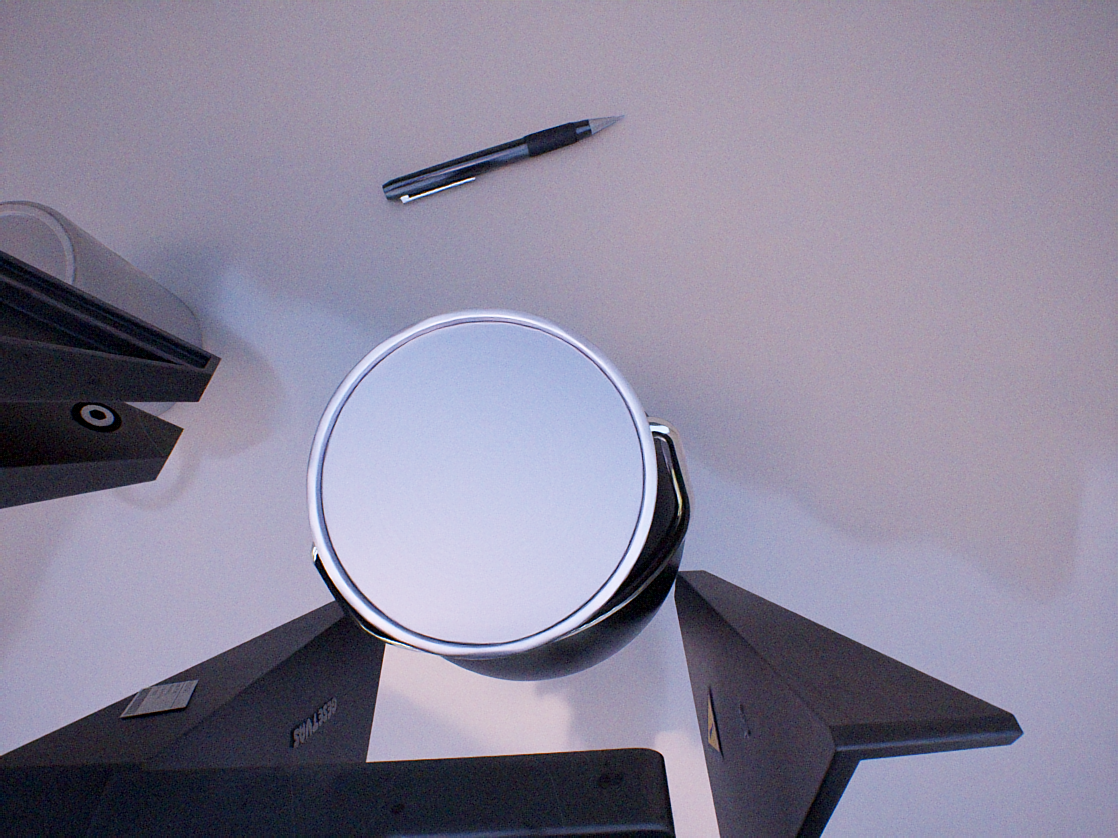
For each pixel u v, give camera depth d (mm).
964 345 347
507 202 384
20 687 344
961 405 340
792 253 364
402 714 328
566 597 99
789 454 341
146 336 125
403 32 415
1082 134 367
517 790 62
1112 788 298
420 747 324
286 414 366
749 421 346
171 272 390
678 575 161
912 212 365
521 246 377
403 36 414
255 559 350
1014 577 321
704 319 360
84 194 407
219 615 345
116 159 410
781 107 384
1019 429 336
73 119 420
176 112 414
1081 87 374
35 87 428
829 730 69
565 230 377
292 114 407
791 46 393
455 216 384
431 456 105
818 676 84
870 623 321
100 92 423
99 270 297
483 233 380
